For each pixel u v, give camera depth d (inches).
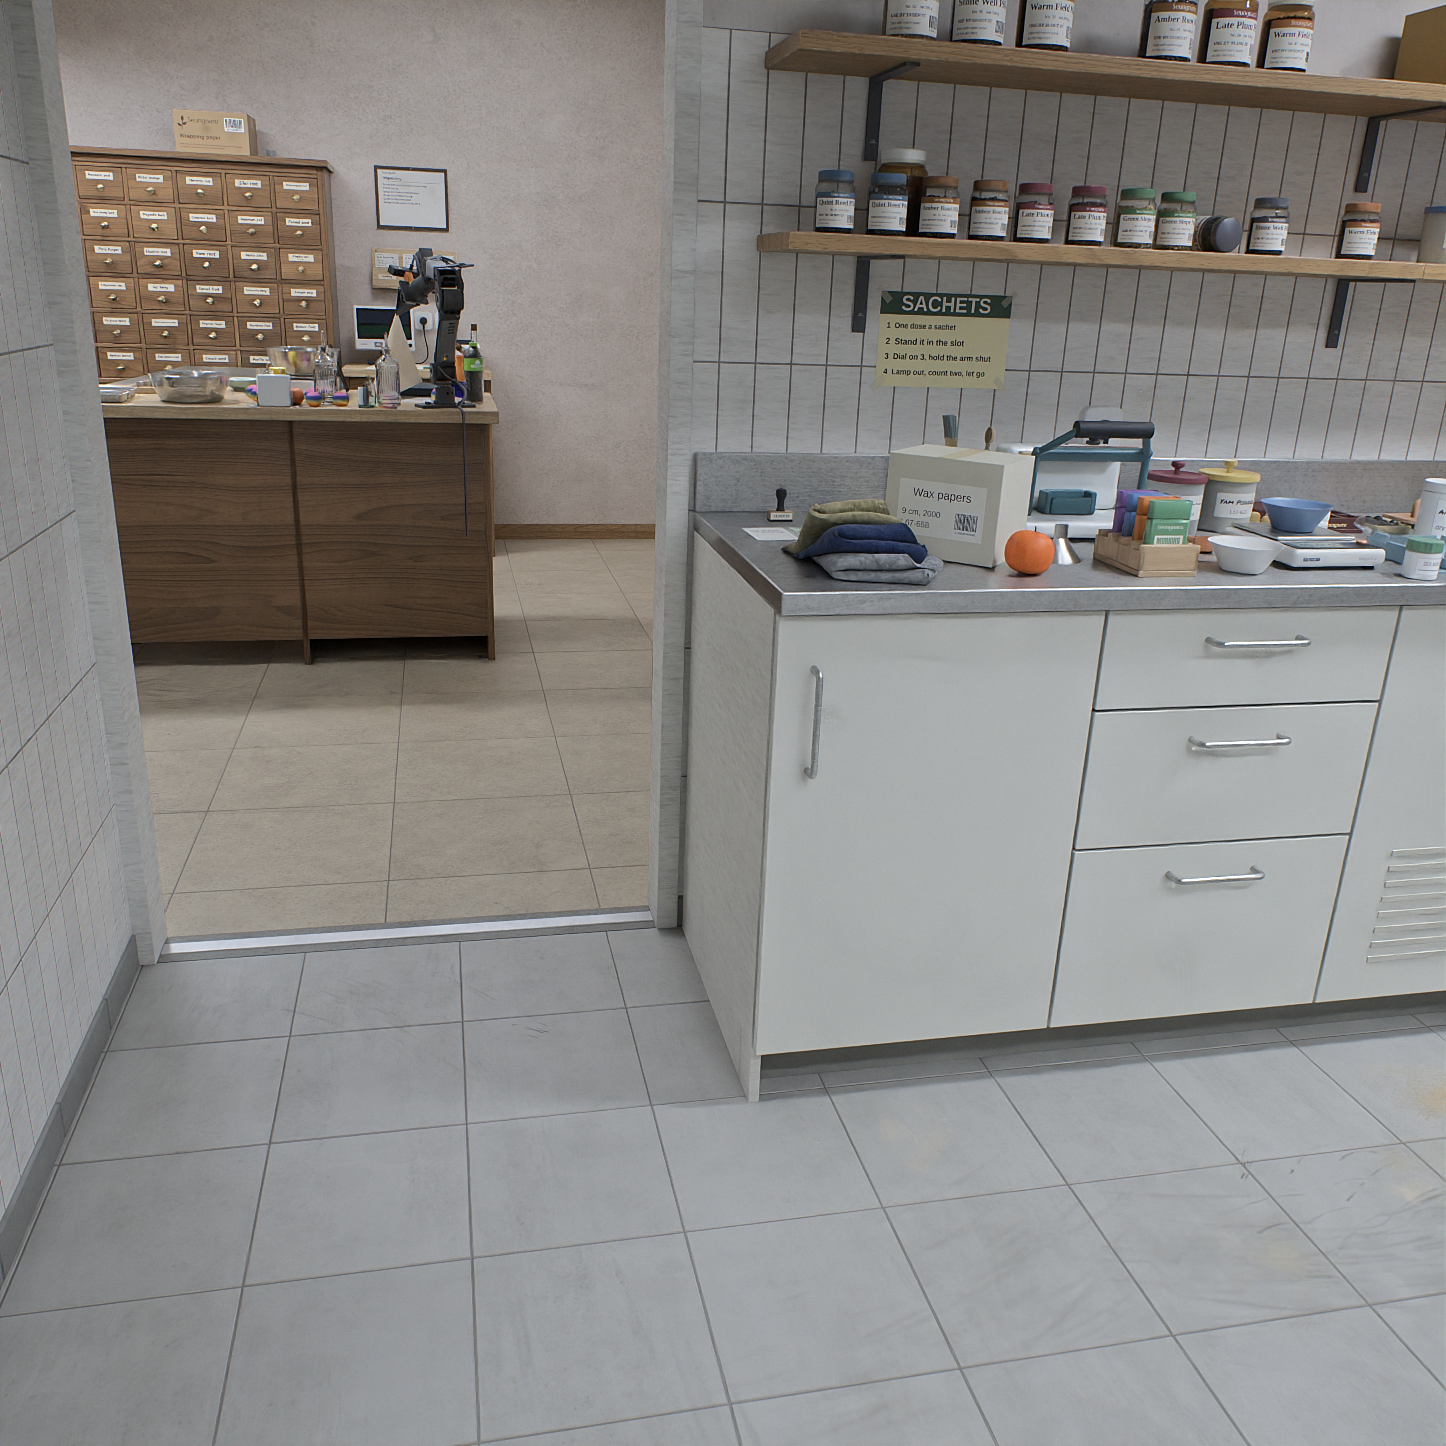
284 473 161.25
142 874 93.62
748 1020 81.88
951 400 95.15
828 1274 68.71
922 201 84.11
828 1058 85.96
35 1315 63.94
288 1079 83.28
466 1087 83.25
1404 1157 80.12
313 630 168.64
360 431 161.53
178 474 158.60
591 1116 80.84
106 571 86.31
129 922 94.25
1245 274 96.82
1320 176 95.50
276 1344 62.81
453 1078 84.09
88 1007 83.07
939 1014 82.83
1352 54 92.90
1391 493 105.15
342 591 167.75
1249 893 85.02
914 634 73.30
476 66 226.48
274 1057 85.54
